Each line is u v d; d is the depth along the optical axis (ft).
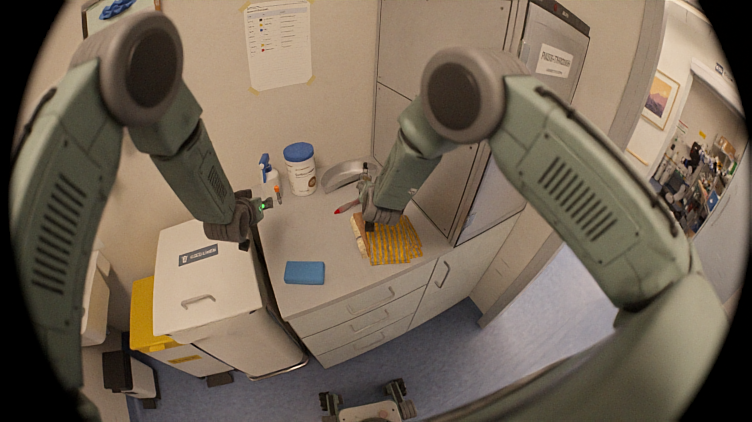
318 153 3.285
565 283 5.295
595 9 1.344
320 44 2.383
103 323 1.597
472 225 2.374
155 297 1.721
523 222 3.190
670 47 3.132
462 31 1.533
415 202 2.911
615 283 0.470
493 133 0.707
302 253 2.343
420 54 2.035
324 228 2.604
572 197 0.543
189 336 1.682
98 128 0.299
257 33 1.973
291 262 2.148
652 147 5.273
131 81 0.342
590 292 5.001
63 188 0.210
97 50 0.236
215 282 2.004
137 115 0.405
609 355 0.182
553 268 5.682
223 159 2.626
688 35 2.133
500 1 1.152
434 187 2.495
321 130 3.092
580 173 0.503
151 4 1.042
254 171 2.952
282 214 2.712
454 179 2.185
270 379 3.523
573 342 4.034
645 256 0.378
